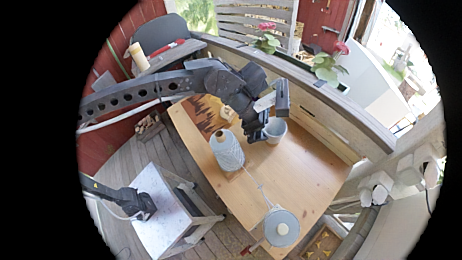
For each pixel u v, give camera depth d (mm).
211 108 553
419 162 156
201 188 1052
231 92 254
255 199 368
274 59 466
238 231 888
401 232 158
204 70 200
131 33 629
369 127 300
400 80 2443
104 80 656
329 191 377
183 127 500
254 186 387
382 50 4069
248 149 452
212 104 566
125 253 618
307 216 341
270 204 360
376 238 221
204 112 541
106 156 1071
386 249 163
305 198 368
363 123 308
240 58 553
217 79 211
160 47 576
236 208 353
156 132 1316
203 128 496
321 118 427
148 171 533
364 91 794
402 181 206
